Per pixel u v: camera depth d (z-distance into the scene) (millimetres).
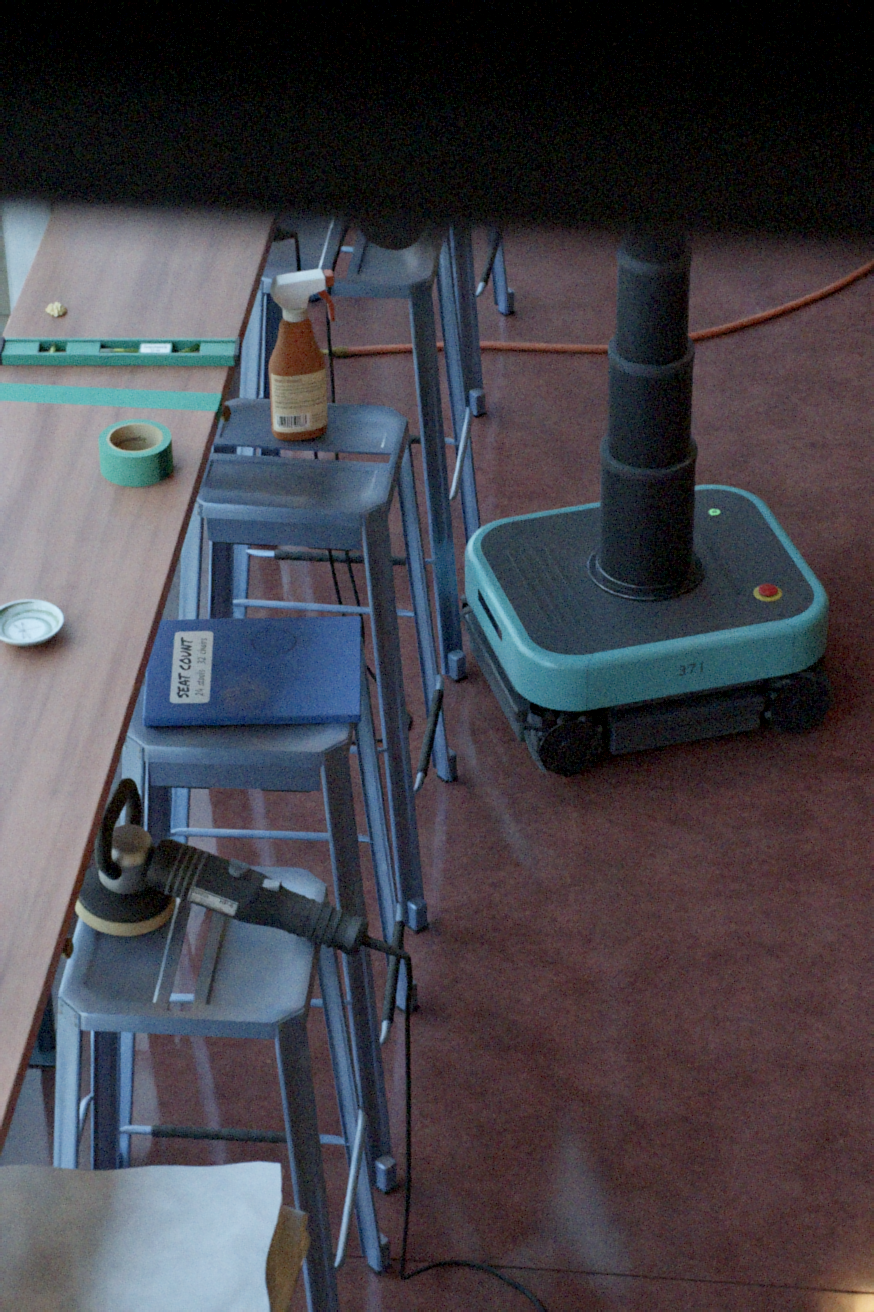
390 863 5472
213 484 5538
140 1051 5621
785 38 290
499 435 7084
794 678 6223
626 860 5996
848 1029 5650
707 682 6132
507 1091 5539
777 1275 5219
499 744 6260
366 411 5702
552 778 6180
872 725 6297
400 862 5789
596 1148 5435
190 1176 4146
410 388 7231
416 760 6225
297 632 5181
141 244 5505
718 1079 5558
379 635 5580
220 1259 4029
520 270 7616
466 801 6130
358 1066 5248
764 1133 5460
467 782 6173
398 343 7375
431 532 6266
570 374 7270
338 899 5101
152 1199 4119
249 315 5372
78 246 5501
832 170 293
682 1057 5599
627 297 5910
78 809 4366
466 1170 5399
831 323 7424
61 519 4886
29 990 4095
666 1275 5220
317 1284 4744
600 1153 5426
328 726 5025
